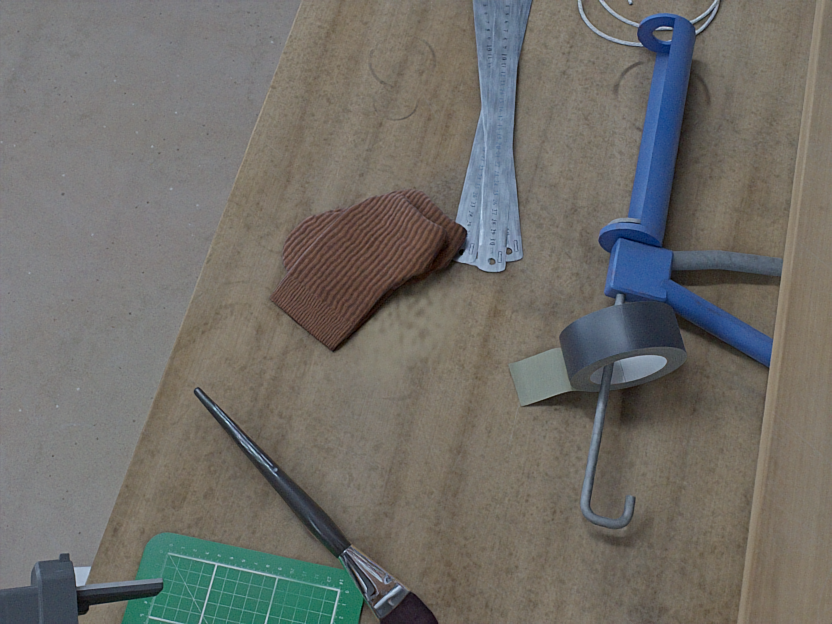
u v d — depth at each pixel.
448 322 0.910
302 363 0.896
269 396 0.885
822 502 0.568
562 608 0.813
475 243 0.938
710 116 0.992
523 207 0.955
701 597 0.815
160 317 1.915
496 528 0.838
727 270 0.927
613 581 0.821
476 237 0.941
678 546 0.831
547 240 0.941
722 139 0.981
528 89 1.006
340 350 0.901
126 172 2.039
